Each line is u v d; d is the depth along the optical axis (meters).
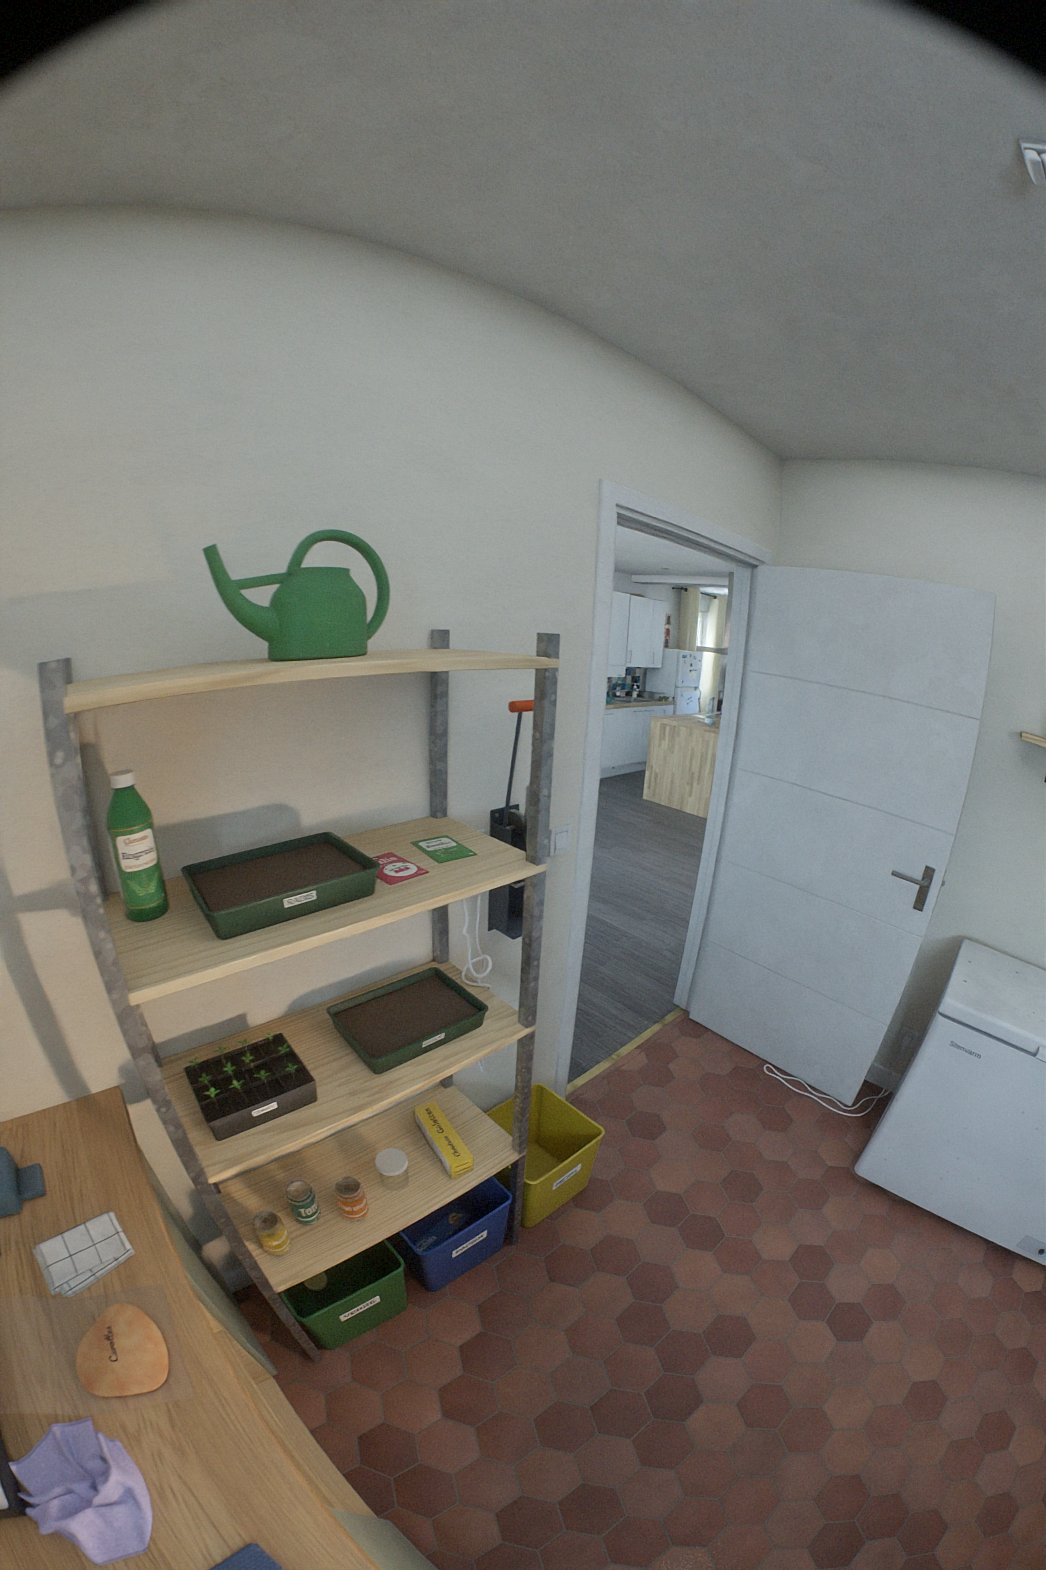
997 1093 1.223
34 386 0.433
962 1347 0.904
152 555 0.693
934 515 1.470
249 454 0.730
